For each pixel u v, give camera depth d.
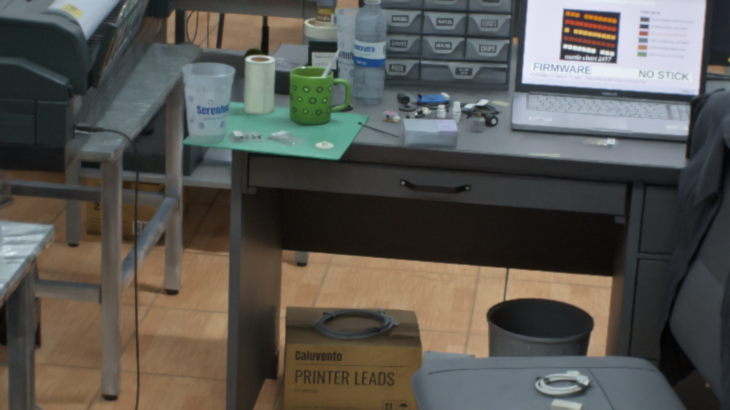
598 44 3.903
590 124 3.721
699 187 3.259
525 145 3.628
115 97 4.216
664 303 3.471
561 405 3.190
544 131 3.716
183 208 5.385
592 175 3.563
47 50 3.642
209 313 4.728
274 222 4.163
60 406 4.182
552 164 3.565
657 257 3.625
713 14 3.990
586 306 4.884
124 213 5.186
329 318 4.278
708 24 3.883
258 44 7.319
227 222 5.372
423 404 3.283
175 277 4.810
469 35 3.963
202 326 4.647
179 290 4.865
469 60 3.980
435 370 3.376
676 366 3.578
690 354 3.283
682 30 3.888
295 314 4.299
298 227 4.294
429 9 3.946
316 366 4.159
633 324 3.674
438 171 3.621
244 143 3.551
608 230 4.210
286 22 7.681
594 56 3.906
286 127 3.661
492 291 4.955
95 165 5.086
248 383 3.970
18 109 3.635
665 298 3.473
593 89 3.910
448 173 3.620
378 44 3.804
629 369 3.401
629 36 3.897
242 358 3.861
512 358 3.432
